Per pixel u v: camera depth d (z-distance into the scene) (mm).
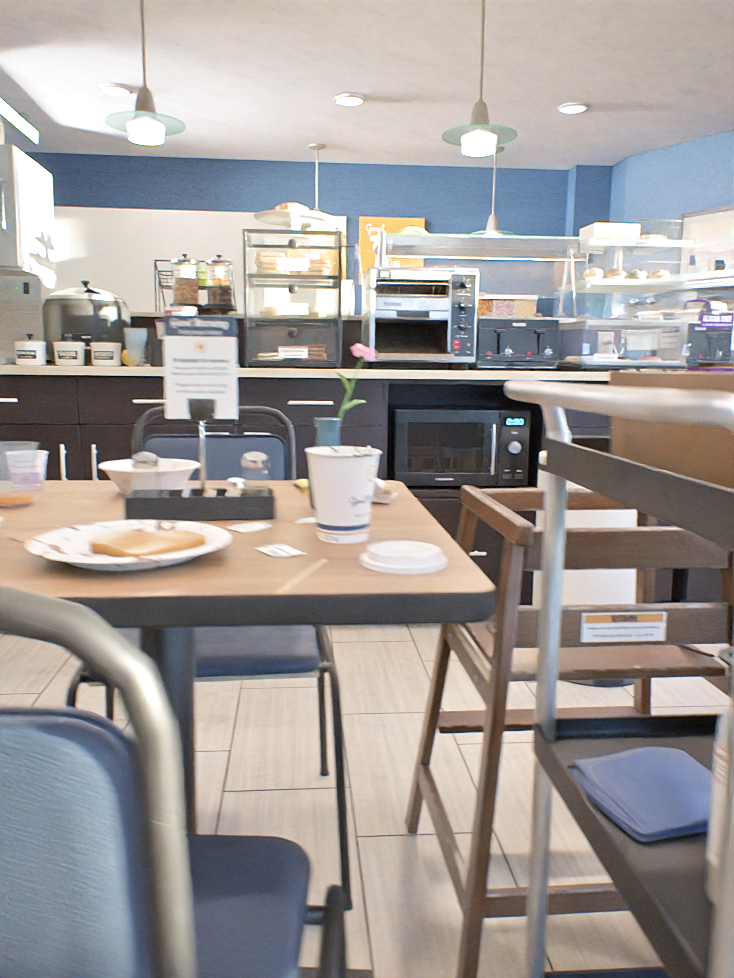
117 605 741
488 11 3461
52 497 1280
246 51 3930
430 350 3017
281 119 5003
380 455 2847
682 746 990
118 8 3479
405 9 3450
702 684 2494
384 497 1251
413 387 3416
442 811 1455
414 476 2920
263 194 6040
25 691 2382
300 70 4172
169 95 4587
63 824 364
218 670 1385
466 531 1480
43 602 337
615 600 2471
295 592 761
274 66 4121
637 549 1207
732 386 641
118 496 1289
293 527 1065
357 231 6136
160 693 352
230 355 1147
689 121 4967
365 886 1509
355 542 979
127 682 340
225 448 1798
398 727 2170
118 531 971
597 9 3435
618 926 1411
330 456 945
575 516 2453
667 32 3663
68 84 4434
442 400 3434
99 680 1360
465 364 2968
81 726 356
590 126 5082
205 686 2431
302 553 913
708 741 1004
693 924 674
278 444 1816
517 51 3893
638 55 3932
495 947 1356
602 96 4523
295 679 2492
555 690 988
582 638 1220
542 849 1015
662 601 3246
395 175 6097
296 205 2844
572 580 2482
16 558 881
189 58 4030
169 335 1129
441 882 1523
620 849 739
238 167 5997
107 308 2911
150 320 3297
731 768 553
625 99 4570
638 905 694
